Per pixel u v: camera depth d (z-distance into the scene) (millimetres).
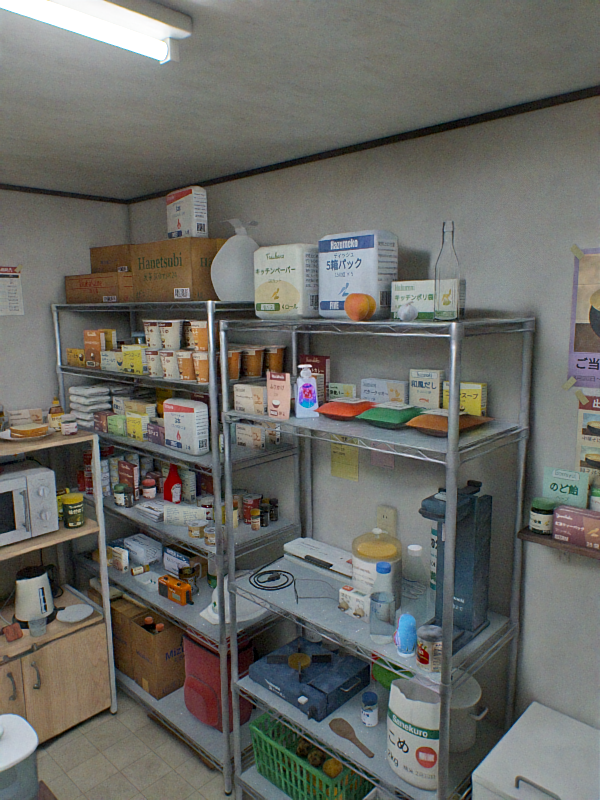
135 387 2996
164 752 2479
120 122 1719
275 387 1836
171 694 2848
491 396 1781
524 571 1780
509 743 1571
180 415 2199
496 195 1692
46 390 2791
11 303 2636
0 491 2300
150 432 2420
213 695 2372
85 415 2702
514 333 1708
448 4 1061
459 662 1980
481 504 1661
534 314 1661
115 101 1542
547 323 1640
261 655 2712
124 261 2527
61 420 2569
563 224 1578
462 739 1772
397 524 2084
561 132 1552
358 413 1748
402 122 1753
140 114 1649
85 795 2266
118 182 2553
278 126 1777
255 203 2363
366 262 1695
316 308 1890
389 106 1609
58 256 2766
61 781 2335
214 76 1382
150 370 2260
